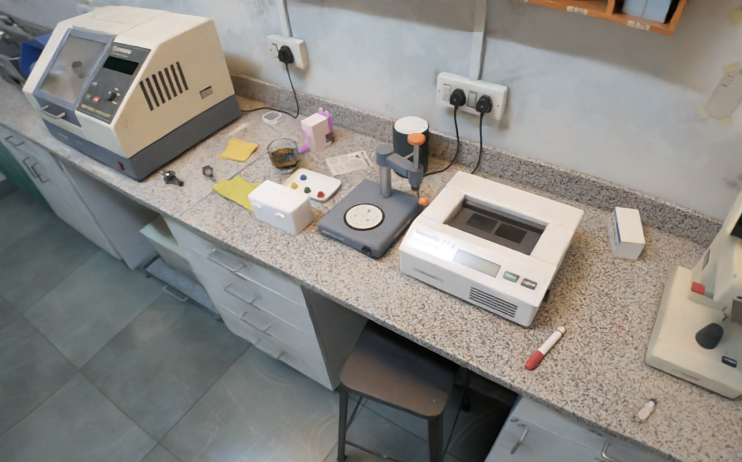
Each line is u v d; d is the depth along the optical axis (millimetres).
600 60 952
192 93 1364
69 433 1632
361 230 1098
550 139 1156
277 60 1446
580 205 1206
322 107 1500
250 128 1534
